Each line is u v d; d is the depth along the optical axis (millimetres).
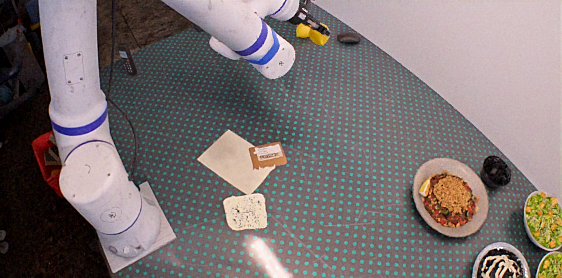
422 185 916
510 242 814
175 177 992
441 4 985
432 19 1054
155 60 1342
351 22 1446
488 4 820
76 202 616
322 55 1335
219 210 926
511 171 897
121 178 688
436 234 857
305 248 854
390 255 830
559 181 814
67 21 526
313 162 1020
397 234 866
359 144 1058
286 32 1438
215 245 862
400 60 1302
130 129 1112
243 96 1195
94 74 665
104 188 634
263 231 886
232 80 1248
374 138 1072
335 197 945
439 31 1054
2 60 2794
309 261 831
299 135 1084
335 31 1444
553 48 678
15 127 2157
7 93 2154
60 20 517
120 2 3249
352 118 1125
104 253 835
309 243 862
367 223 891
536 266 749
